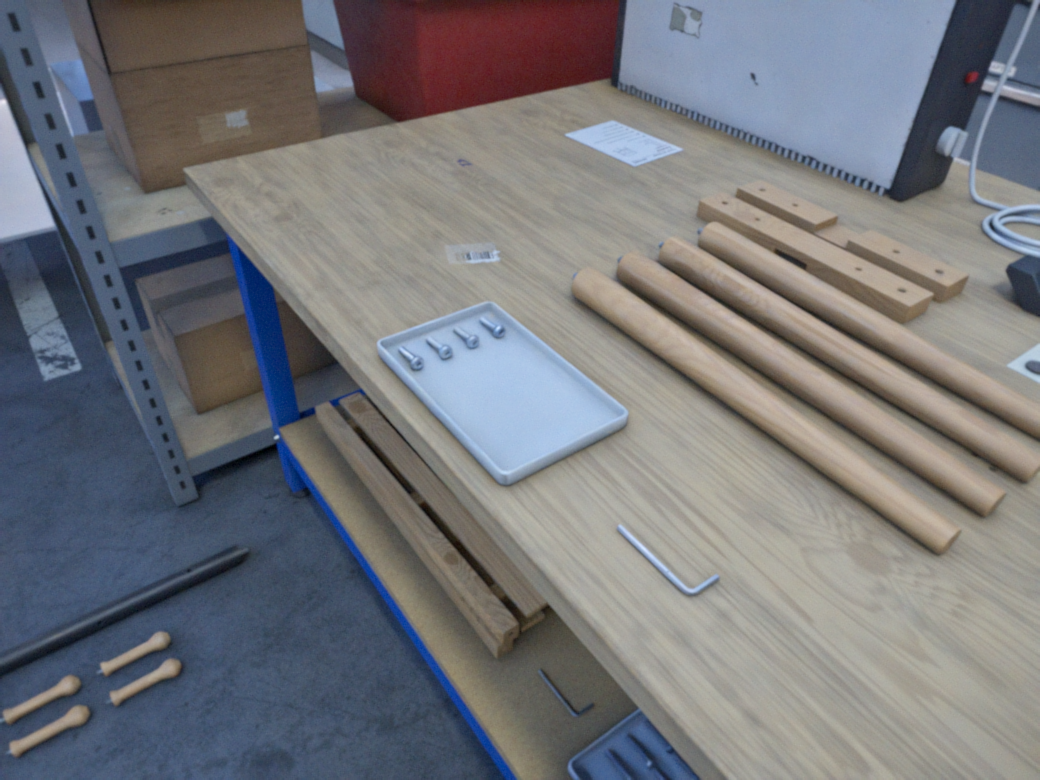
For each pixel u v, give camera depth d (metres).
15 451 1.466
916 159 0.963
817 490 0.588
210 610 1.203
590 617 0.494
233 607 1.208
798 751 0.429
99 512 1.353
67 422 1.535
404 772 1.017
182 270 1.470
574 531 0.549
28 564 1.262
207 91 1.149
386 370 0.691
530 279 0.823
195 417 1.408
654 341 0.704
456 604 1.008
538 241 0.891
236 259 1.087
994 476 0.606
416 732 1.059
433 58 1.272
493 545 1.025
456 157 1.079
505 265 0.845
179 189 1.192
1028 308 0.797
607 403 0.650
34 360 1.689
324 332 0.749
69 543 1.298
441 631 0.981
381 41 1.349
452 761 1.030
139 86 1.091
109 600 1.212
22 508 1.355
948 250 0.902
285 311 1.410
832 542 0.548
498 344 0.722
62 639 1.130
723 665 0.469
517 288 0.808
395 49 1.319
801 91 1.055
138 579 1.245
